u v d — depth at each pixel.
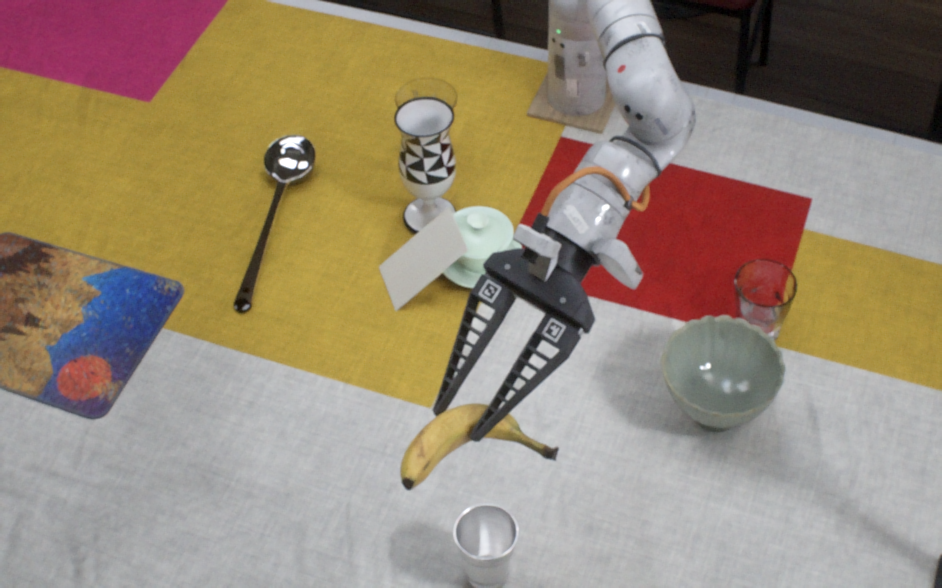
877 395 1.936
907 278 2.074
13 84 2.404
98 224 2.178
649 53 1.526
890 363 1.971
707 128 2.291
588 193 1.505
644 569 1.769
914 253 2.106
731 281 2.077
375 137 2.291
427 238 2.069
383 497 1.847
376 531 1.814
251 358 2.001
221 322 2.045
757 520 1.811
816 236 2.132
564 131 2.291
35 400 1.958
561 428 1.913
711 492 1.841
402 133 2.017
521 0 3.852
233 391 1.964
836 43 3.718
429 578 1.768
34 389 1.967
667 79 1.503
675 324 2.026
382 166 2.247
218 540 1.808
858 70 3.645
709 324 1.908
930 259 2.098
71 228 2.174
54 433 1.921
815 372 1.965
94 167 2.262
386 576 1.770
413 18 3.481
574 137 2.282
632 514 1.822
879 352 1.985
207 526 1.822
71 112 2.351
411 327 2.032
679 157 2.248
